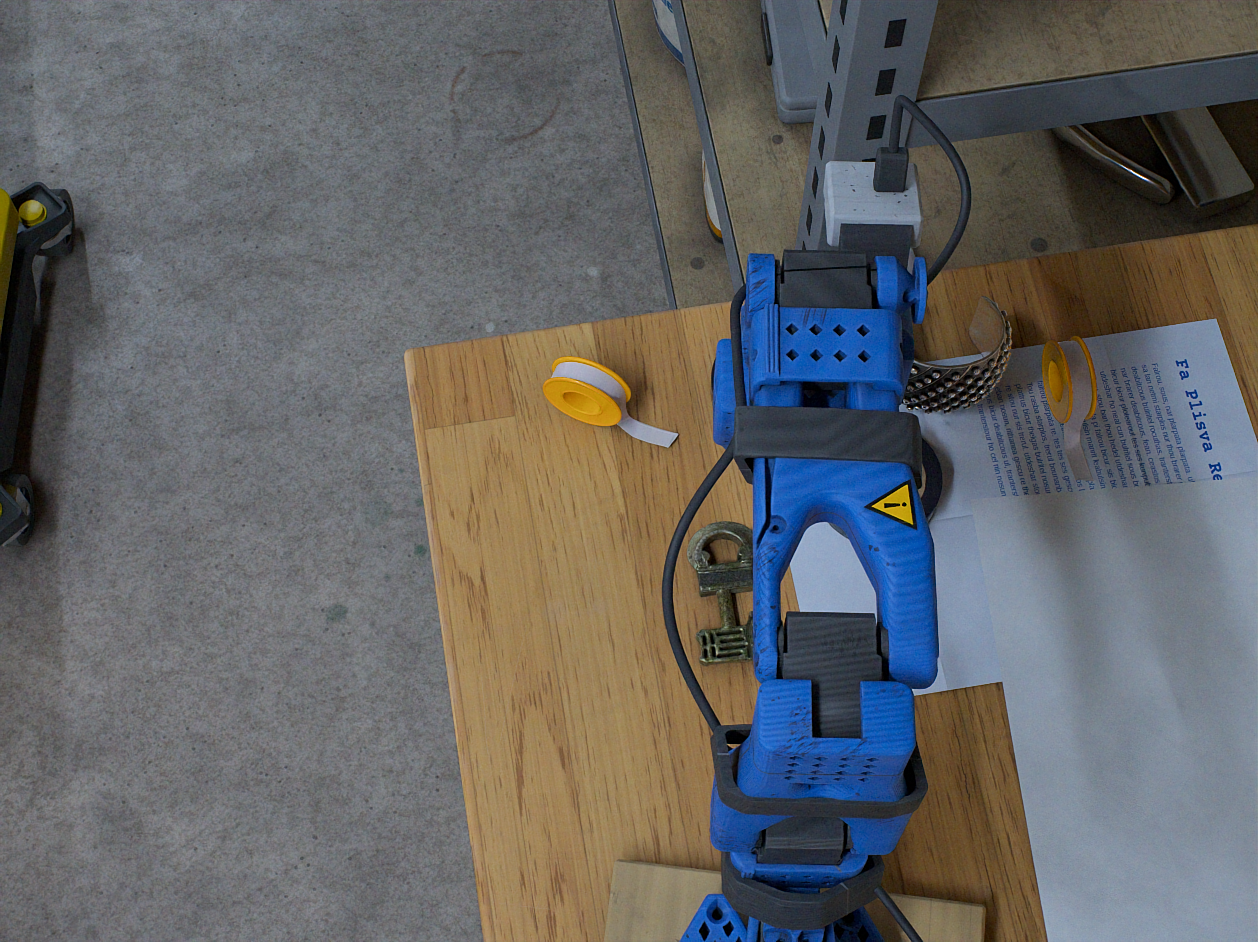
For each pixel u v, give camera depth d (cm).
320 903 174.6
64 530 189.4
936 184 144.8
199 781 179.2
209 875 175.6
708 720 68.5
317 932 173.5
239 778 179.3
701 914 83.1
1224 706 90.4
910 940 84.2
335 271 201.4
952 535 93.9
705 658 90.8
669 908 84.8
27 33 213.8
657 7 196.3
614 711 90.3
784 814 68.0
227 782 179.1
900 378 67.5
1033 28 99.3
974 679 90.9
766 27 147.6
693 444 96.0
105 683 183.0
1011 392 97.1
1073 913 86.4
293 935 173.4
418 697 182.5
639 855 87.6
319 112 209.6
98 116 209.3
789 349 67.6
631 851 87.6
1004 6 99.8
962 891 86.9
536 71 211.8
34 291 194.3
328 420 194.4
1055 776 89.0
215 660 184.0
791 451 66.8
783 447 66.9
